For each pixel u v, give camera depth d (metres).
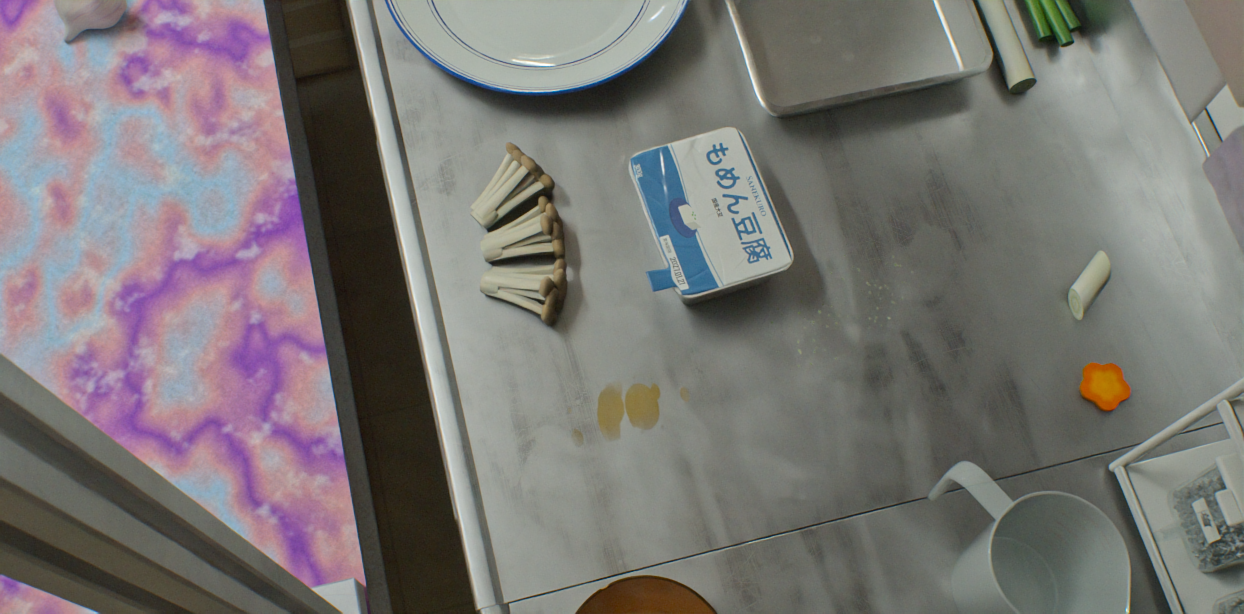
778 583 0.935
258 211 1.076
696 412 0.984
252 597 0.574
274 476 0.989
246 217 1.074
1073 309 1.017
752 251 0.985
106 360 1.023
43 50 1.133
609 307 1.017
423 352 0.997
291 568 0.962
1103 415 0.989
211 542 0.526
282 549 0.968
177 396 1.013
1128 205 1.059
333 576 0.961
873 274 1.031
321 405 1.012
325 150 2.025
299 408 1.010
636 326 1.011
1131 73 1.055
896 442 0.978
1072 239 1.046
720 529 0.950
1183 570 0.928
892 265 1.035
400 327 1.912
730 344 1.006
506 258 1.025
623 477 0.964
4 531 0.378
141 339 1.031
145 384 1.016
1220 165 0.362
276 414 1.008
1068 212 1.055
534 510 0.953
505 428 0.977
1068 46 1.117
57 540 0.381
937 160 1.072
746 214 0.998
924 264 1.035
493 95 1.090
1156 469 0.956
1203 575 0.927
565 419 0.980
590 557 0.940
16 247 1.060
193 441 0.999
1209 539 0.890
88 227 1.068
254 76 1.126
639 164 1.013
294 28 2.106
